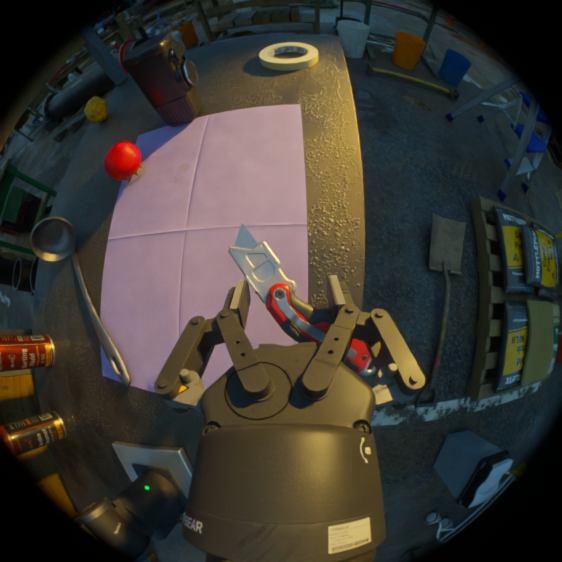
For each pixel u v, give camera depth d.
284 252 0.241
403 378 0.087
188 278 0.250
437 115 1.150
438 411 0.892
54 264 0.294
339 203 0.243
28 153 2.135
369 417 0.077
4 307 1.522
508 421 0.752
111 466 0.224
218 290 0.244
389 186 1.113
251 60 0.310
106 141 0.324
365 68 1.293
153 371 0.239
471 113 1.122
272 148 0.263
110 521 0.083
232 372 0.103
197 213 0.261
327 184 0.248
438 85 1.200
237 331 0.119
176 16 3.247
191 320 0.136
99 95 1.784
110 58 0.283
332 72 0.281
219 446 0.055
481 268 0.934
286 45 0.288
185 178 0.272
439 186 1.076
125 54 1.116
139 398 0.237
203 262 0.250
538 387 0.727
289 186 0.252
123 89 0.365
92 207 0.295
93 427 0.238
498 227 0.830
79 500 0.212
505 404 0.791
